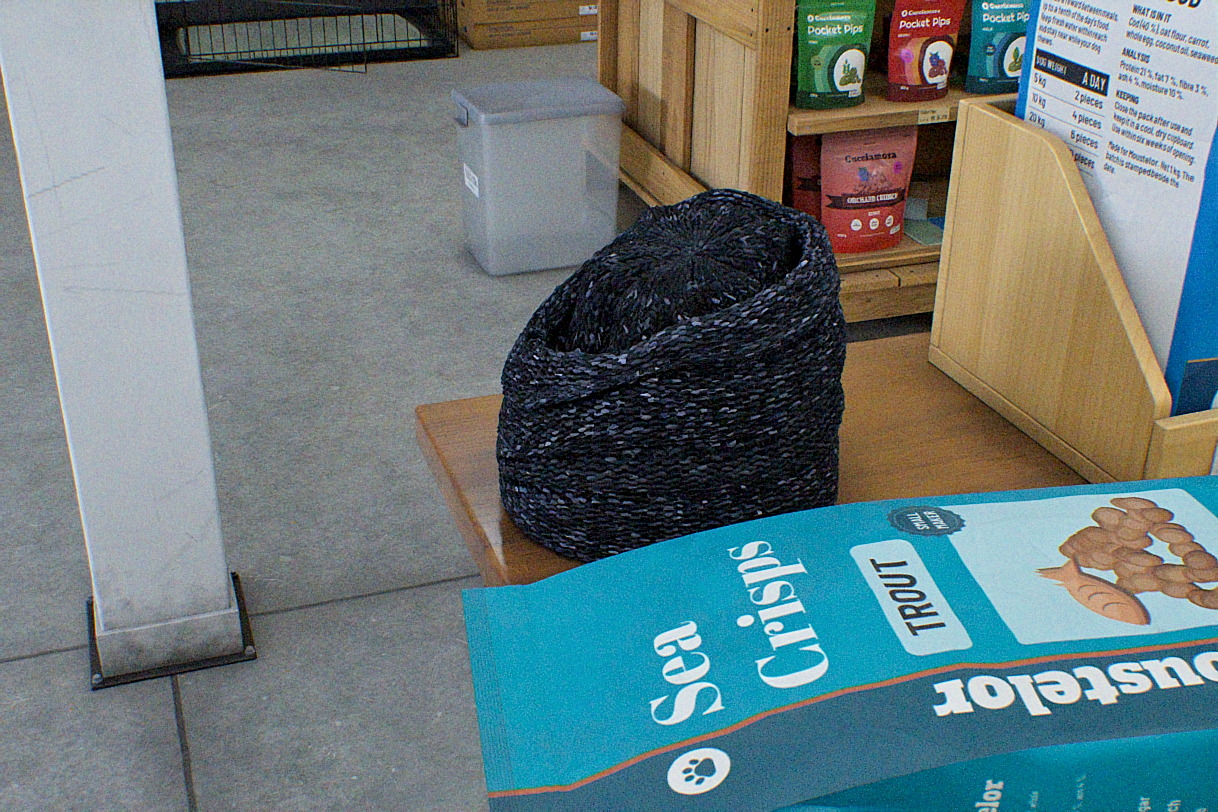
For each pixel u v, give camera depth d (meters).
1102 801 0.564
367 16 5.077
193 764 1.720
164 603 1.845
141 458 1.749
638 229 0.837
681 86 2.922
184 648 1.875
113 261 1.636
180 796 1.672
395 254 3.174
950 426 0.964
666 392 0.756
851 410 0.983
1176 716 0.565
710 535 0.701
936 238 2.833
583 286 0.829
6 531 2.169
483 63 4.646
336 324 2.843
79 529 2.176
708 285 0.781
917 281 2.729
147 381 1.710
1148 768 0.562
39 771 1.708
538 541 0.834
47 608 1.997
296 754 1.737
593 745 0.595
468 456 0.923
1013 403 0.961
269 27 4.916
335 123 4.046
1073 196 0.872
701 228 0.820
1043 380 0.926
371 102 4.236
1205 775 0.567
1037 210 0.905
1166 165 0.829
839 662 0.598
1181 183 0.820
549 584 0.700
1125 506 0.699
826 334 0.797
